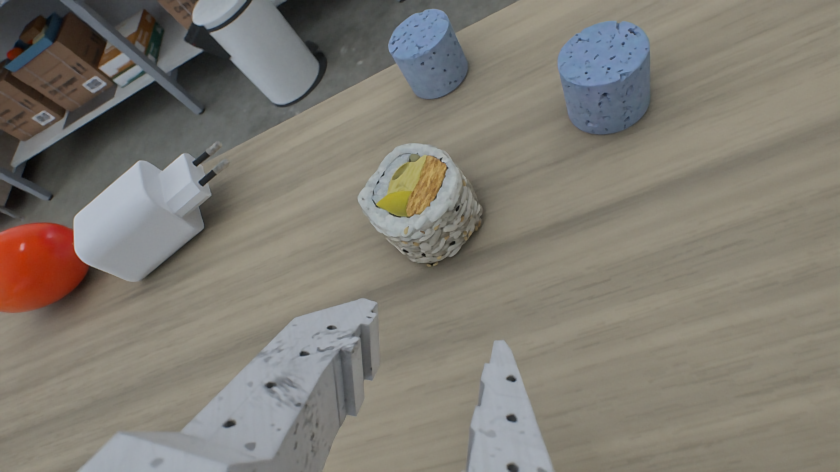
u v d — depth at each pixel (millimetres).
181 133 2168
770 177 144
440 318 170
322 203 224
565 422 138
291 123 264
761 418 119
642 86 159
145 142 2282
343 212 215
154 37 2145
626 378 136
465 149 201
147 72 1942
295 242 220
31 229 252
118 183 237
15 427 249
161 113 2348
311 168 239
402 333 174
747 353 126
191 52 1995
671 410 128
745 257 137
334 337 95
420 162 171
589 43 163
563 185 173
